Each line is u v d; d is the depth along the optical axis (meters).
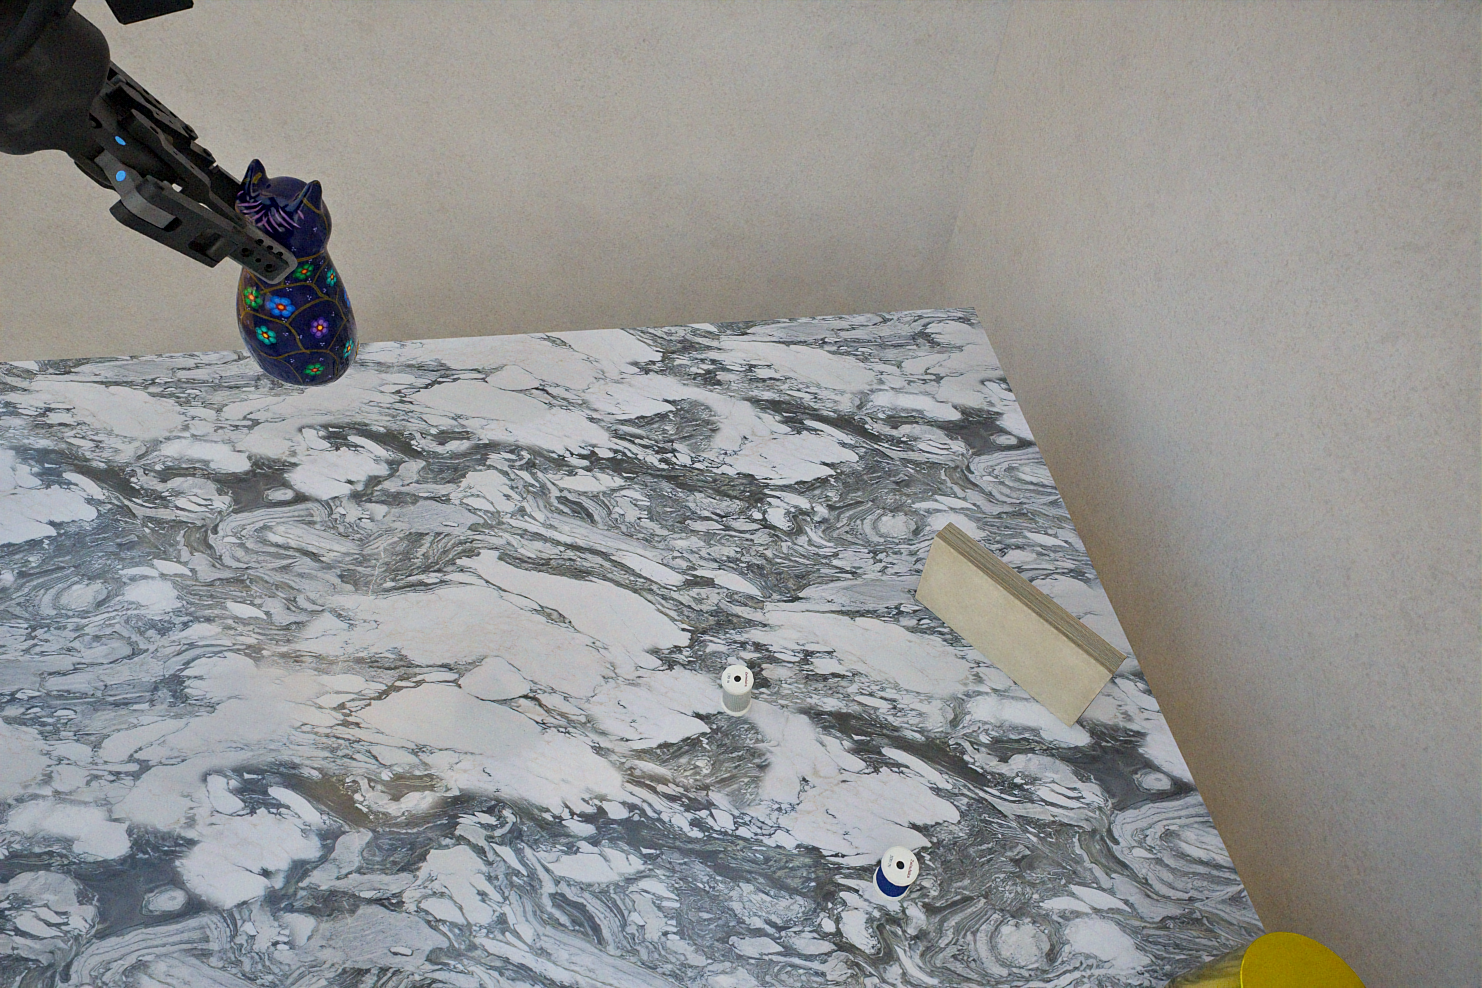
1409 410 0.680
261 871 0.659
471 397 0.982
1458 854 0.671
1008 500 0.906
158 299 1.532
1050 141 1.218
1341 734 0.774
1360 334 0.720
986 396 1.005
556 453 0.932
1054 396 1.260
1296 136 0.774
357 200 1.429
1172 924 0.652
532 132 1.373
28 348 1.582
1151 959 0.637
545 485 0.903
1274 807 0.867
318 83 1.281
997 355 1.452
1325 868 0.807
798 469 0.926
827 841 0.682
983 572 0.720
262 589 0.815
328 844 0.672
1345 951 0.792
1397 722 0.714
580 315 1.662
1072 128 1.156
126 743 0.720
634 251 1.565
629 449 0.938
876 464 0.934
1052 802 0.706
